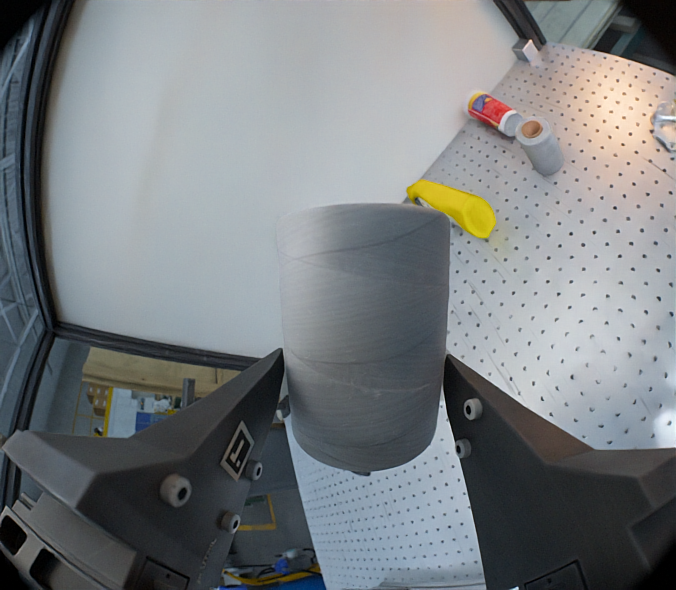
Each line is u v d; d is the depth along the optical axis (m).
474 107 0.382
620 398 0.193
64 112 0.235
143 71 0.255
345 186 0.527
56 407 6.126
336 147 0.459
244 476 0.066
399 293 0.065
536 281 0.321
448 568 0.286
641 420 0.162
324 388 0.072
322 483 0.604
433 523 0.345
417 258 0.065
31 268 0.367
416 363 0.070
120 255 0.481
